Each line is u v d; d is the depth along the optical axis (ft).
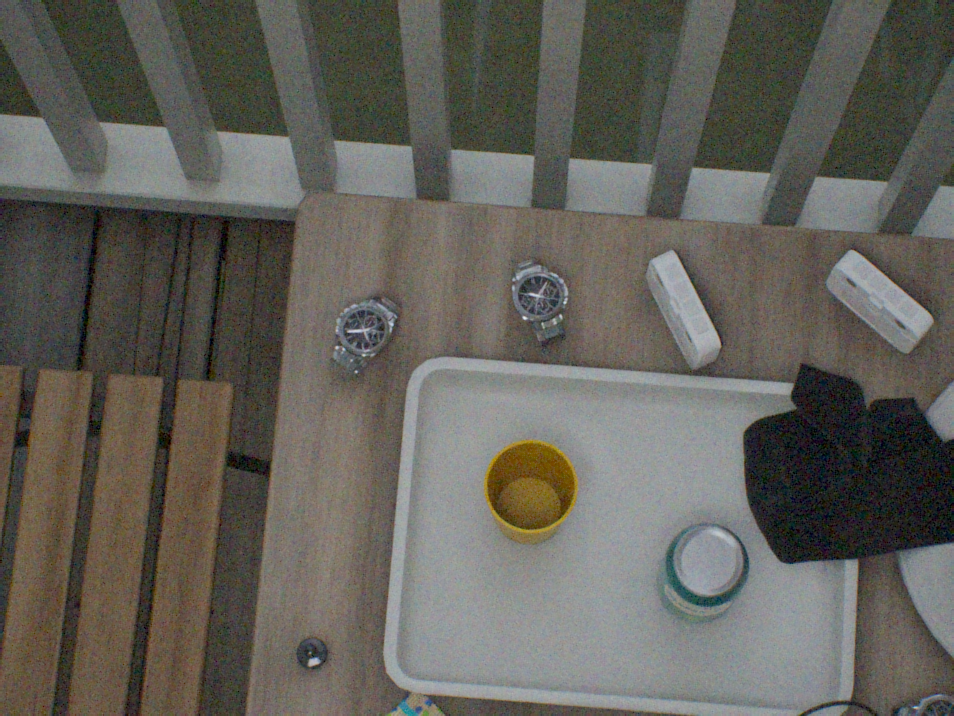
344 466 6.558
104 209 9.173
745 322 6.657
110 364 9.057
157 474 8.958
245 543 8.895
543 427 6.571
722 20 6.813
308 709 6.402
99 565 7.353
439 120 7.813
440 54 7.240
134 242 9.170
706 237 6.714
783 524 6.398
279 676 6.423
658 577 6.360
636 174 8.651
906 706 6.409
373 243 6.707
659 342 6.642
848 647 6.347
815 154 7.850
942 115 7.415
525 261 6.599
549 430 6.569
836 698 6.324
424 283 6.680
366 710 6.402
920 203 8.255
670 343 6.642
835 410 6.470
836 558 6.416
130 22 7.192
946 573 6.452
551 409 6.583
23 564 7.353
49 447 7.439
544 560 6.485
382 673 6.425
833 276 6.553
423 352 6.634
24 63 7.610
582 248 6.706
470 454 6.553
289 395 6.604
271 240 9.171
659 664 6.420
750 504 6.477
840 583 6.419
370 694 6.412
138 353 9.068
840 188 8.640
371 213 6.728
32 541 7.370
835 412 6.467
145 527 7.383
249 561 8.880
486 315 6.659
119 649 7.293
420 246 6.706
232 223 9.187
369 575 6.487
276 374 9.047
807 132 7.653
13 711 7.248
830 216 8.615
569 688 6.381
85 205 9.143
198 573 7.348
